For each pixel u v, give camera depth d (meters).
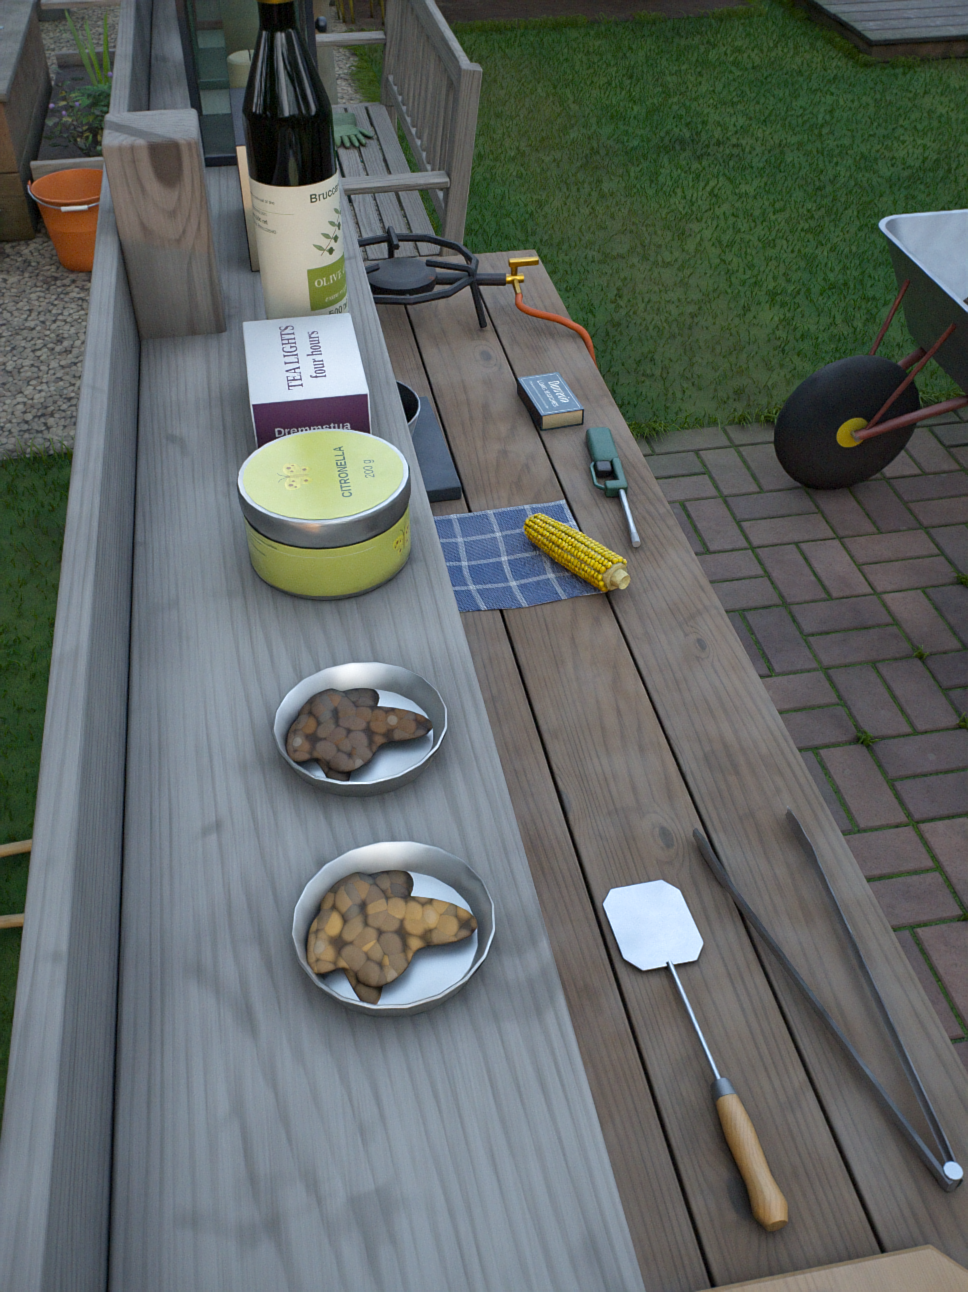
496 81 5.739
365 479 0.750
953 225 3.141
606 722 1.342
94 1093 0.485
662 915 1.148
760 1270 0.914
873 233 4.460
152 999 0.550
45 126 4.680
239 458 0.879
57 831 0.512
